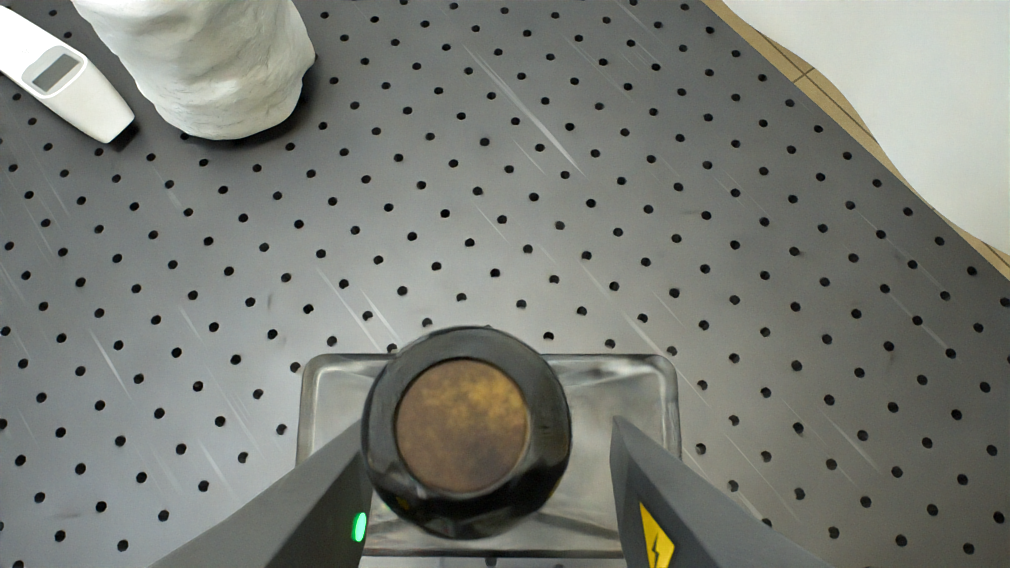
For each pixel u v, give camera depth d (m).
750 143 0.440
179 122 0.415
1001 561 0.354
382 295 0.408
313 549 0.092
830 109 1.494
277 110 0.427
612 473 0.123
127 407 0.387
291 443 0.380
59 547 0.362
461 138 0.444
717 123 0.445
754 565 0.078
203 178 0.436
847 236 0.418
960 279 0.407
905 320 0.399
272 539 0.083
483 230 0.422
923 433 0.377
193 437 0.381
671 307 0.404
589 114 0.449
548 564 0.357
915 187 0.427
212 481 0.373
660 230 0.420
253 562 0.078
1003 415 0.380
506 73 0.460
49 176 0.438
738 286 0.408
